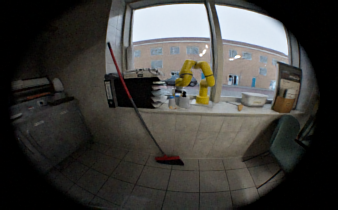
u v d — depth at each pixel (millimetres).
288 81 505
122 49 838
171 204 377
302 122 481
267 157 676
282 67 487
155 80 922
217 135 770
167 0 538
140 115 761
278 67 501
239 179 524
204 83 759
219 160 865
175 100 844
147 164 886
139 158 979
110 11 455
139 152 1085
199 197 426
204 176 671
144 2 561
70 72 809
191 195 460
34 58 784
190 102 943
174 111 722
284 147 419
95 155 926
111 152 1036
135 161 923
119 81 727
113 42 693
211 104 828
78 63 738
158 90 925
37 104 557
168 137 877
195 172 742
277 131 435
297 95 500
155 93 765
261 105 722
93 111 951
